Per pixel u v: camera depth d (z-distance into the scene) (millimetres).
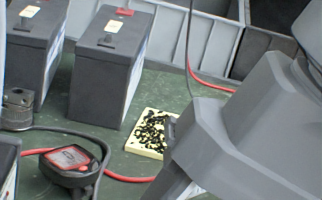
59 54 916
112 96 798
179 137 344
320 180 338
